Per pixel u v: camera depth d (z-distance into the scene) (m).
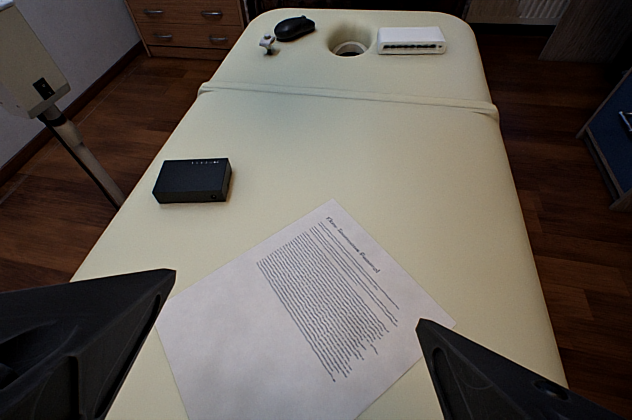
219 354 0.342
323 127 0.572
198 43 1.992
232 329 0.358
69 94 1.740
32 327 0.054
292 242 0.424
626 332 0.909
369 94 0.628
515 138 1.435
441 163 0.498
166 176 0.479
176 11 1.864
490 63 1.835
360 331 0.348
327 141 0.547
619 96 1.198
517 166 1.330
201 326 0.362
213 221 0.456
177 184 0.467
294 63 0.720
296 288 0.384
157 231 0.451
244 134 0.574
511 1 1.823
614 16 1.590
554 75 1.719
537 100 1.595
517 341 0.333
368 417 0.299
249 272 0.401
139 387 0.328
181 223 0.457
